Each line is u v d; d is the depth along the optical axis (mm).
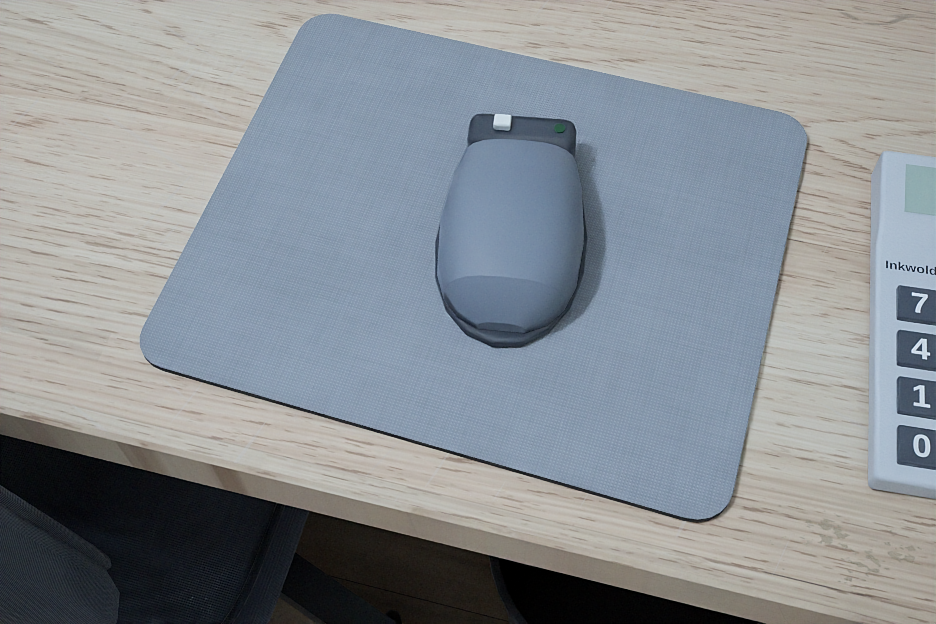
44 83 507
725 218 456
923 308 421
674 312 435
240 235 458
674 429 410
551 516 399
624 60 505
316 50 508
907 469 392
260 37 518
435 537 420
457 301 422
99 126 494
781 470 405
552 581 1131
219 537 697
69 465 715
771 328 435
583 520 398
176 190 475
